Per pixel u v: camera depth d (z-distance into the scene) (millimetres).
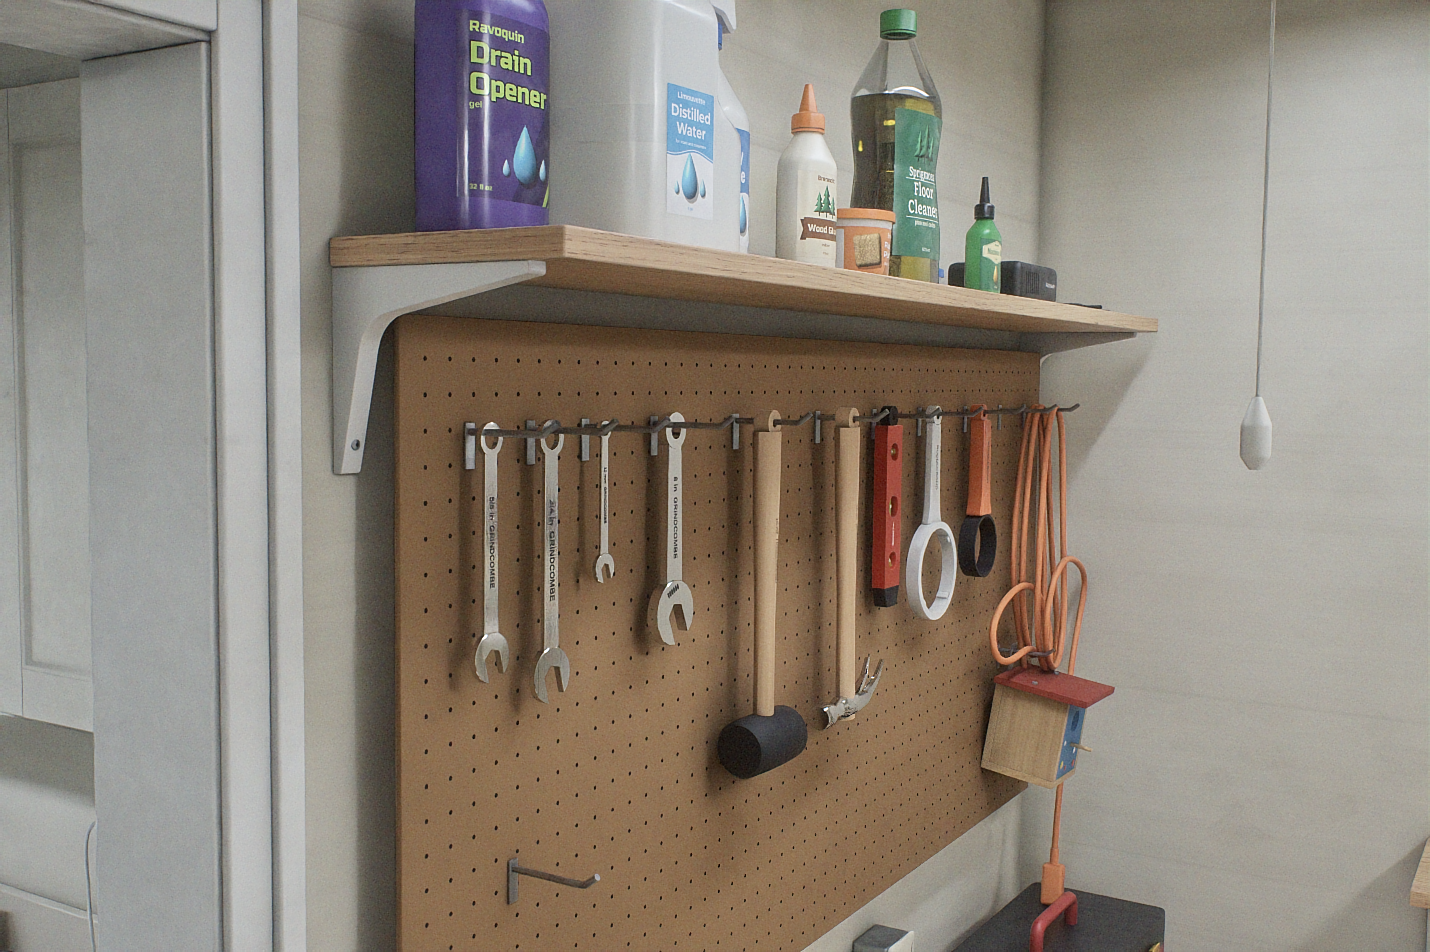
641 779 1251
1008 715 1955
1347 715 1995
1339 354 1973
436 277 912
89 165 925
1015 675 1971
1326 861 2020
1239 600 2061
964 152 1912
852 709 1500
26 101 1587
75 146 1559
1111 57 2111
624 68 989
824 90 1558
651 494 1242
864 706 1642
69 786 2169
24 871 2243
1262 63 2003
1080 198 2148
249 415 896
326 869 984
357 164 976
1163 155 2081
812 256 1262
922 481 1754
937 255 1457
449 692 1030
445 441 1013
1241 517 2053
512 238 875
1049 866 2049
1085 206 2144
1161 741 2132
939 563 1814
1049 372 2188
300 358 921
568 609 1147
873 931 1757
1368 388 1956
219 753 901
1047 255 2179
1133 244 2111
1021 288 1695
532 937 1128
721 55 1372
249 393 895
